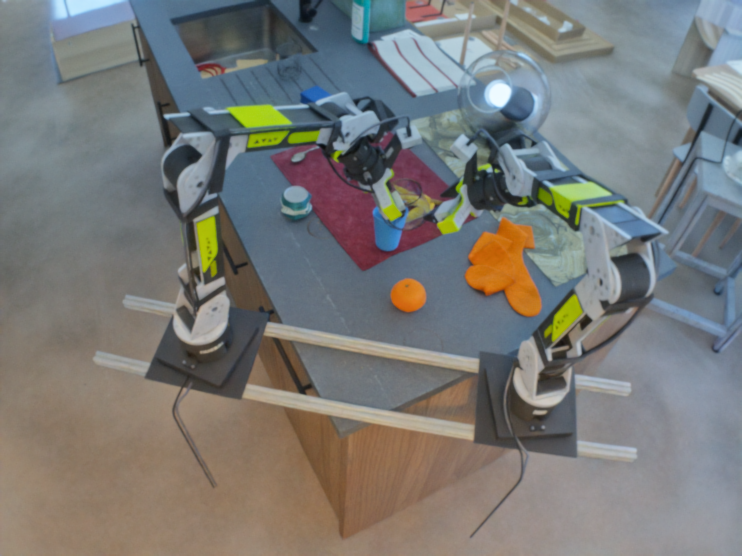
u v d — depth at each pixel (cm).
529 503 177.2
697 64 365.9
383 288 116.1
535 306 114.8
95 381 196.1
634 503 177.5
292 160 139.0
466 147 90.7
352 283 116.5
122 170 270.5
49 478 171.1
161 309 107.0
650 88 356.8
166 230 245.8
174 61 170.4
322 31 186.6
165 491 172.8
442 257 122.4
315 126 77.4
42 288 221.2
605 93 345.3
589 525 172.6
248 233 123.8
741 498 177.9
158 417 189.3
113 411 189.2
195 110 70.9
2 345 202.1
